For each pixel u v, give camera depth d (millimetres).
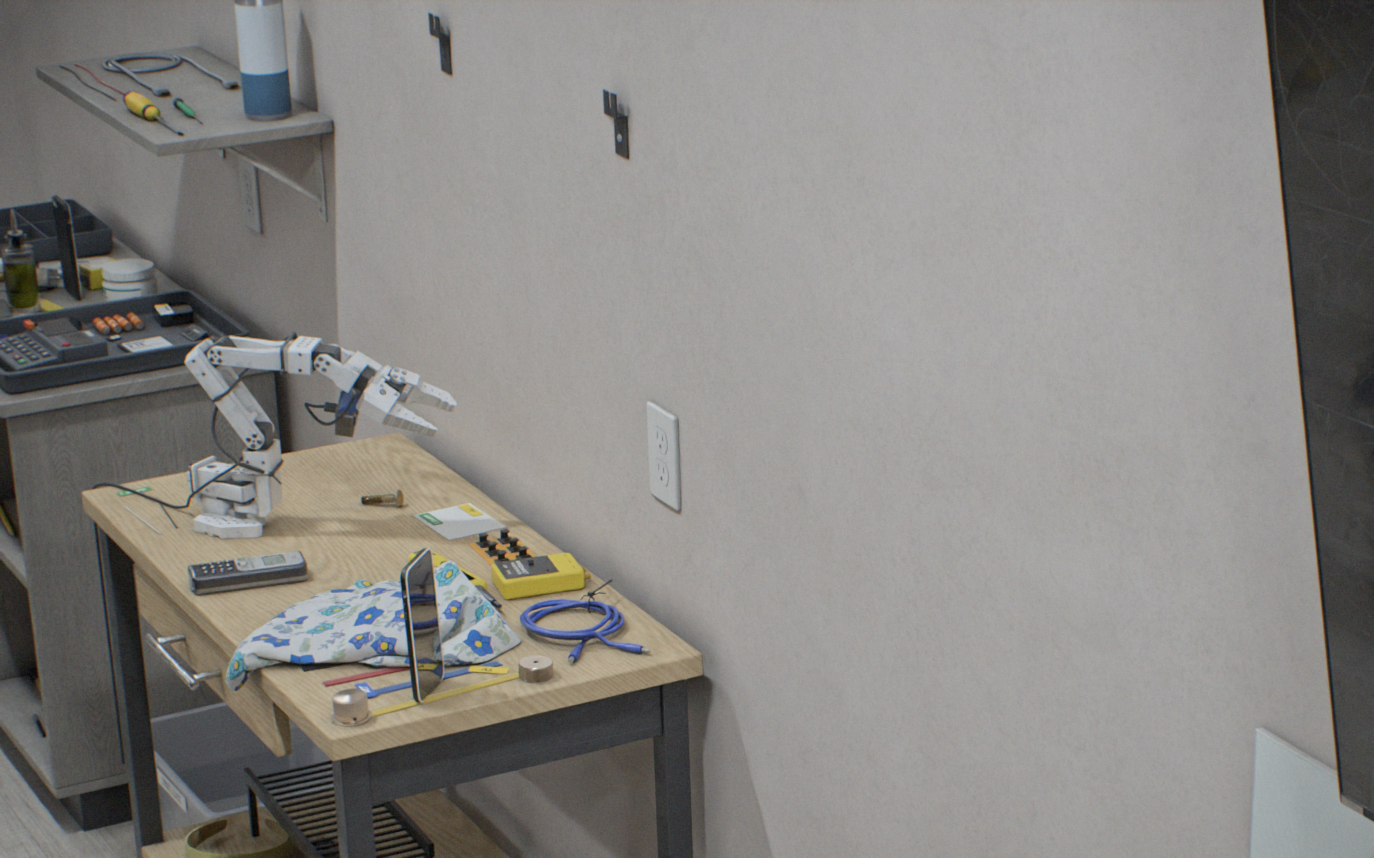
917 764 3170
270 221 4628
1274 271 2460
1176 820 2758
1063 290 2739
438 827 4277
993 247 2827
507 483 4007
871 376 3083
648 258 3485
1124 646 2774
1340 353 2150
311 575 3778
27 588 4730
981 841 3085
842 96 3016
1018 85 2733
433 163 4000
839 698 3295
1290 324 2456
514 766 3484
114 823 4846
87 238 5185
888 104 2941
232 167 4734
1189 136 2523
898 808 3228
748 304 3289
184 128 4263
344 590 3696
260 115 4286
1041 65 2694
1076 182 2684
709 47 3243
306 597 3713
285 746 3545
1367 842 2498
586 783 3984
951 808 3126
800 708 3384
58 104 5533
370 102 4154
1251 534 2564
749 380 3325
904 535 3092
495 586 3732
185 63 4639
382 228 4215
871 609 3188
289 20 4368
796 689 3383
